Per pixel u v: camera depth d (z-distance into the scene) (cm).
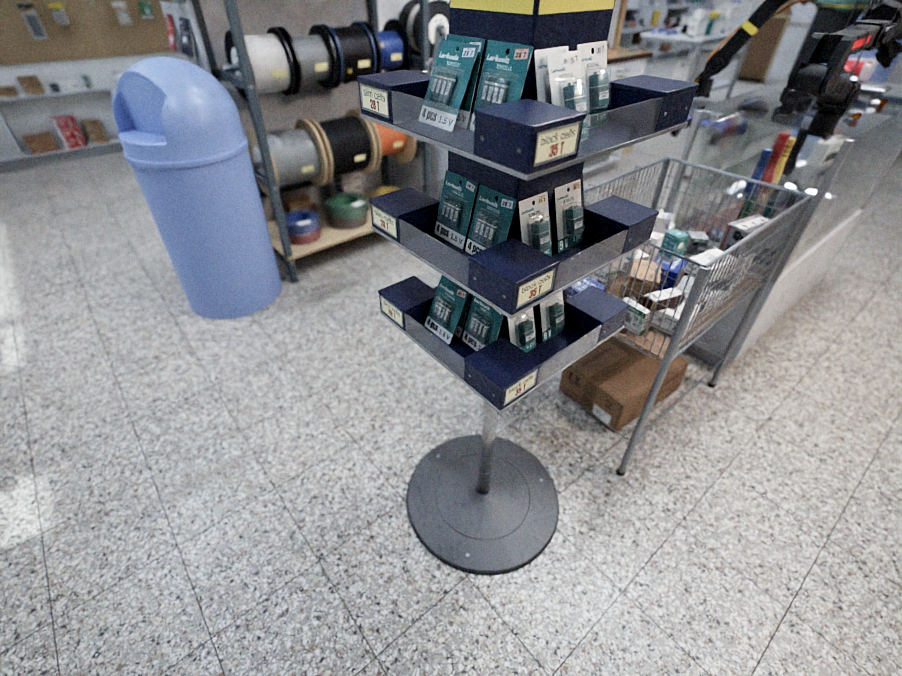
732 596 123.7
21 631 117.1
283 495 146.8
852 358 198.8
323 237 252.3
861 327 215.8
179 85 165.5
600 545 134.4
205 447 161.2
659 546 134.2
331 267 256.8
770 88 187.8
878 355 200.4
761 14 150.6
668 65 781.1
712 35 476.6
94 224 299.0
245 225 201.0
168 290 238.6
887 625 118.9
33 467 154.7
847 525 139.7
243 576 127.2
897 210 318.5
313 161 229.7
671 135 456.1
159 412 173.7
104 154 406.3
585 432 167.0
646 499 146.0
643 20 769.1
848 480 151.8
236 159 187.5
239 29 174.3
